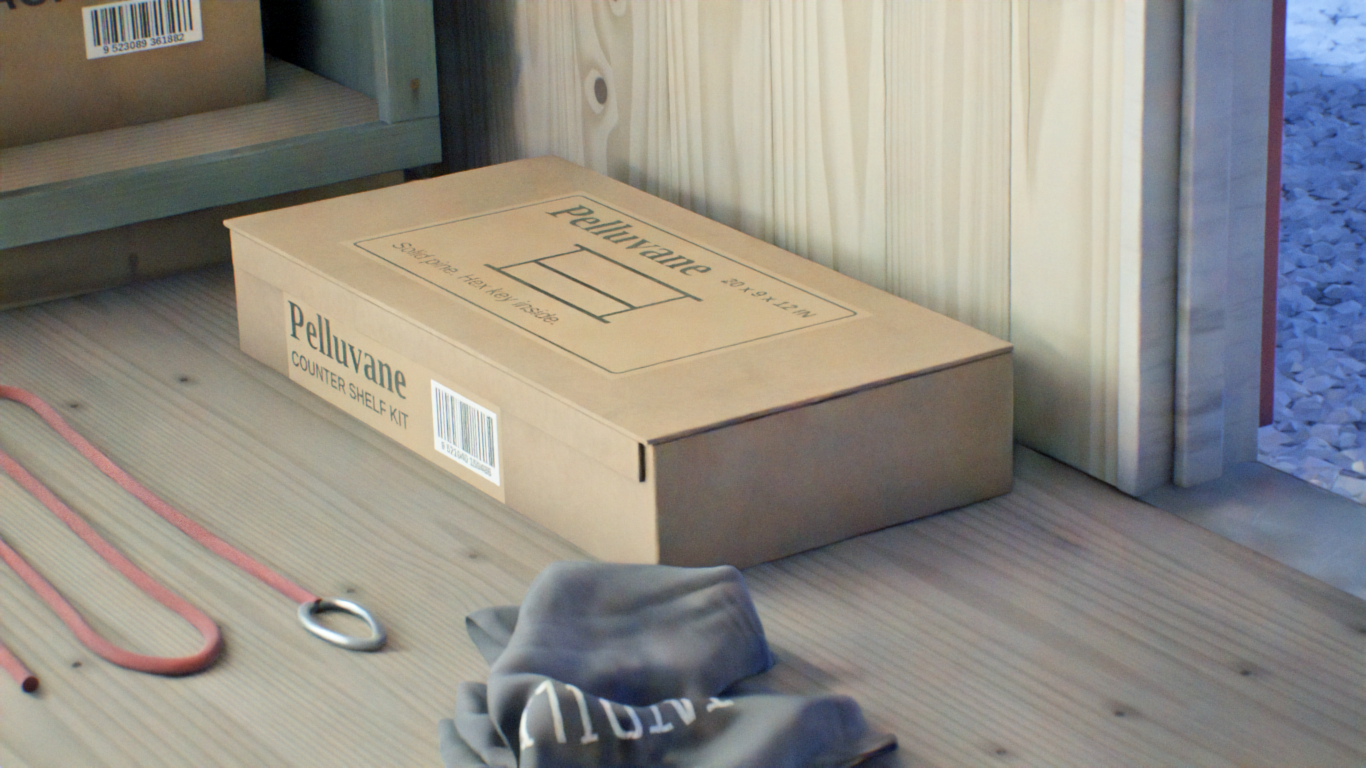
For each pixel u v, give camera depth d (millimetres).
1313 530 2084
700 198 2518
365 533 2140
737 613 1903
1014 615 1990
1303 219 2708
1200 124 2077
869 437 2090
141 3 2637
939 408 2115
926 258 2290
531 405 2108
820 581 2046
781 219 2431
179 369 2445
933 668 1922
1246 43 2096
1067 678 1906
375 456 2267
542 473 2124
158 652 1980
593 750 1766
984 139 2207
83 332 2529
